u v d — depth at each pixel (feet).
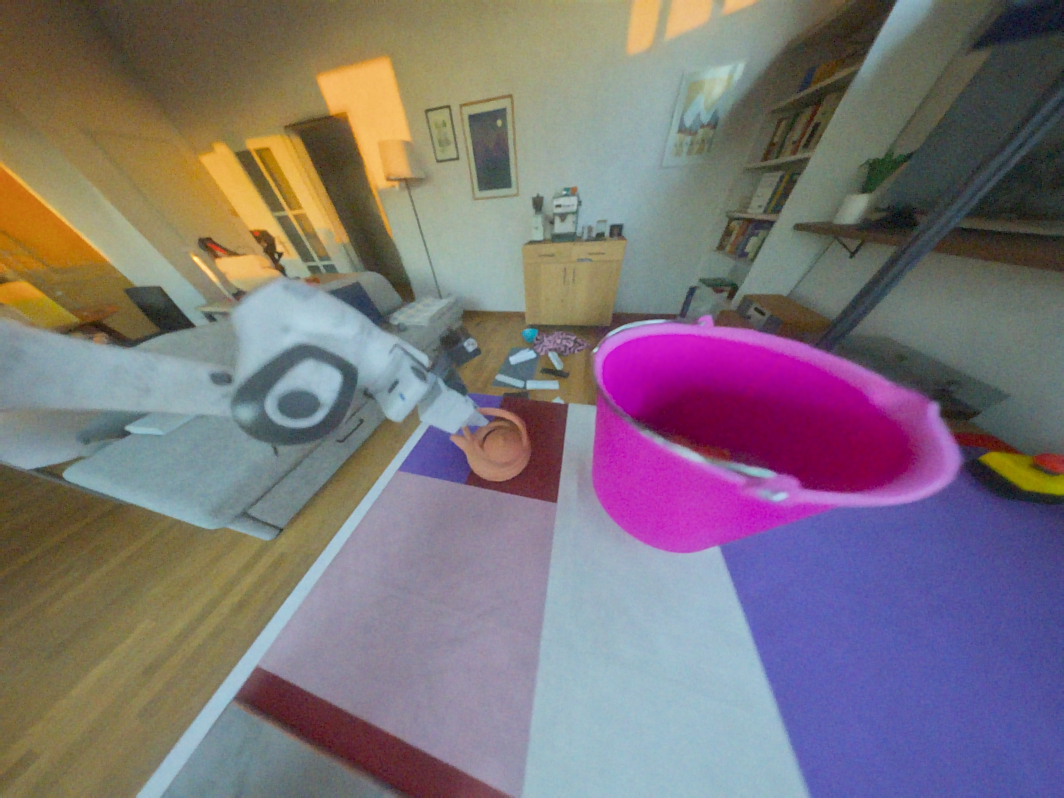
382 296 7.447
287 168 8.373
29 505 4.579
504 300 10.063
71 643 2.952
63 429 3.633
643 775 0.781
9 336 0.553
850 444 0.850
